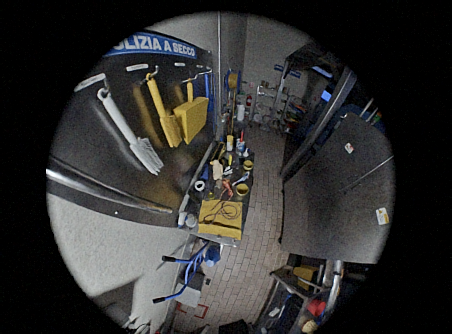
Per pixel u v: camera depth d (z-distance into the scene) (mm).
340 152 397
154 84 119
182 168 525
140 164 237
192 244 1177
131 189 218
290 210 1201
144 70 80
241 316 538
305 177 990
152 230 387
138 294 165
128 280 153
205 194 794
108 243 130
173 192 487
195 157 656
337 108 325
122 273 141
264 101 2231
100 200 109
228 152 1033
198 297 517
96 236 94
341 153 386
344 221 292
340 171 411
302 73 811
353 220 212
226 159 948
